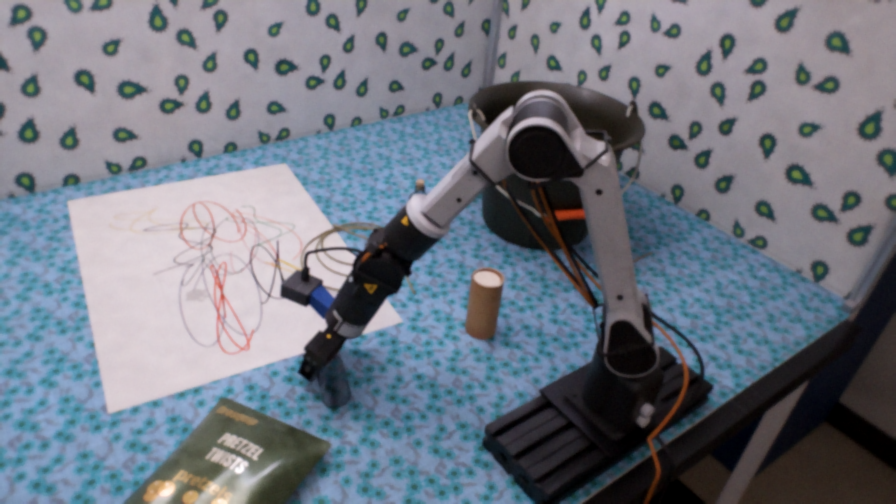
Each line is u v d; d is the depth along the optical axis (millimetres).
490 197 1212
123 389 870
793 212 1201
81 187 1278
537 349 998
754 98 1198
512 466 790
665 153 1394
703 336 1054
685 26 1270
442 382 926
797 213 1195
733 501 1467
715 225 1344
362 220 1260
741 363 1008
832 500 1887
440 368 948
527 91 1289
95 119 1246
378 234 777
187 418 839
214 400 867
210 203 1267
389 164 1460
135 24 1202
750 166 1243
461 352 979
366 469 797
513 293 1108
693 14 1249
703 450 888
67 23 1137
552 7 1535
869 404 2003
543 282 1140
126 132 1293
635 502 824
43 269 1063
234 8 1293
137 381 883
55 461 773
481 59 1746
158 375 895
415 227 722
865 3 1011
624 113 1215
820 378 1743
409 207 726
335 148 1504
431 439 842
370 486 778
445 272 1142
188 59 1291
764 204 1243
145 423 828
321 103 1523
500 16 1683
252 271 1101
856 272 1140
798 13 1094
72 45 1159
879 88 1029
